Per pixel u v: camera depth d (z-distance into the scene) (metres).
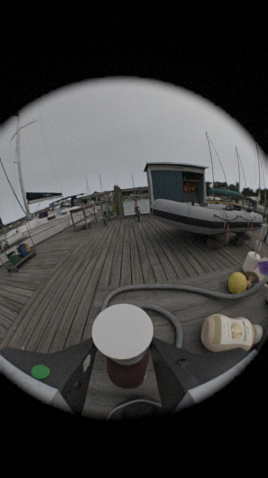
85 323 0.813
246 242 1.427
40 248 2.938
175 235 2.275
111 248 2.140
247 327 0.096
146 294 0.345
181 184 3.505
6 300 0.990
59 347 0.575
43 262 2.009
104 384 0.113
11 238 1.686
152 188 3.705
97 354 0.183
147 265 1.481
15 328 0.637
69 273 1.551
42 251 2.647
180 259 1.463
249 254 0.254
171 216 1.424
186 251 1.621
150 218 4.095
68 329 0.744
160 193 3.780
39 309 0.931
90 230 3.709
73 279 1.411
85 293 1.157
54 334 0.683
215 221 1.150
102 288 0.400
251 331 0.083
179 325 0.208
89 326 0.259
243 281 0.197
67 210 6.504
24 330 0.654
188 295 0.299
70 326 0.776
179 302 0.286
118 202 5.632
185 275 1.159
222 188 3.411
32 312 0.880
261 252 0.999
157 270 1.348
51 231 4.394
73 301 1.054
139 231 2.830
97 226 4.096
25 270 1.783
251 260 0.241
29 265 1.977
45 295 1.146
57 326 0.763
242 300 0.195
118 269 1.500
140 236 2.498
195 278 0.356
